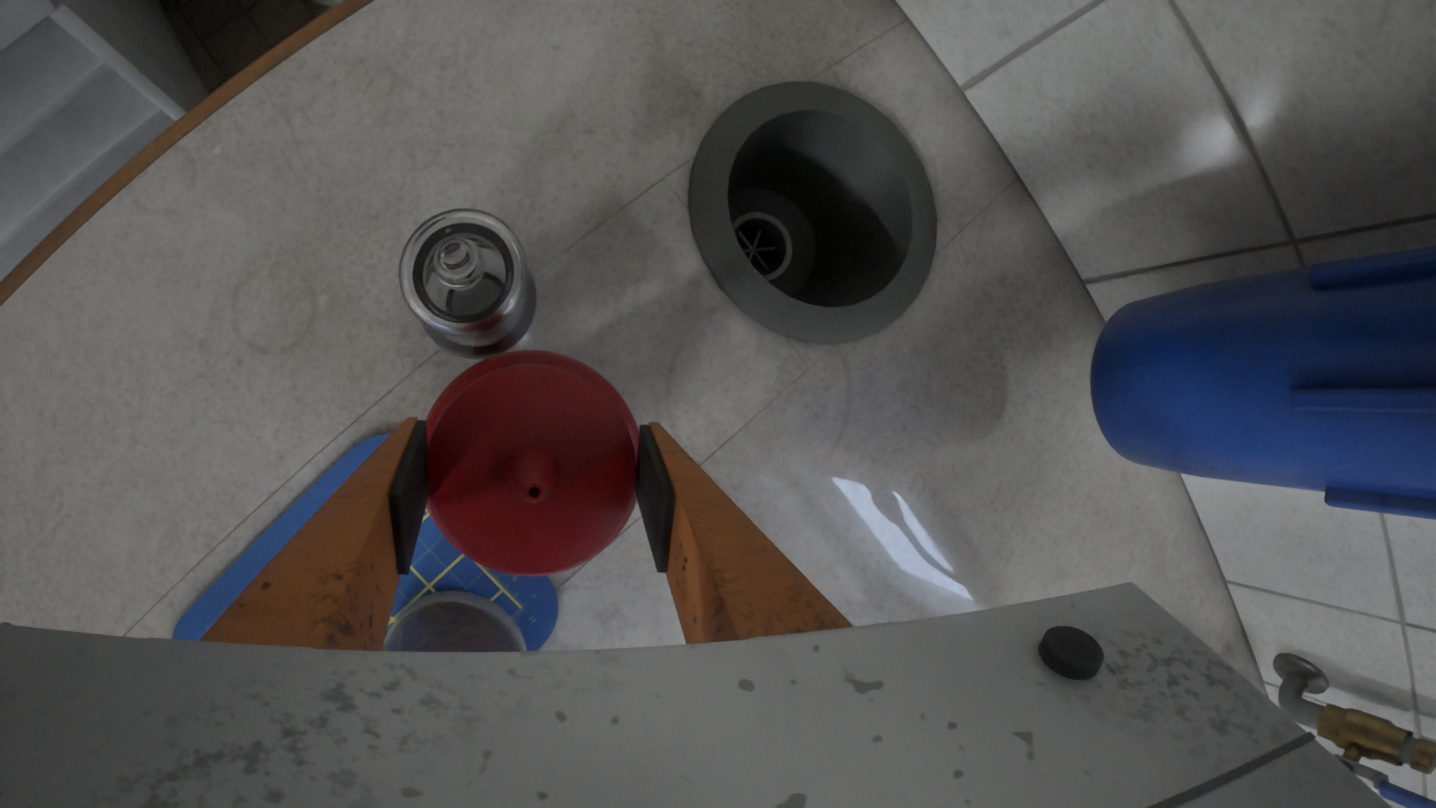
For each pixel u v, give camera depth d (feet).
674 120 1.072
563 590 1.017
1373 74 0.586
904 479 1.187
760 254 1.578
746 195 1.437
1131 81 0.910
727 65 1.099
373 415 0.939
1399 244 0.681
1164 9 0.779
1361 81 0.605
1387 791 0.978
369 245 0.937
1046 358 1.288
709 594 0.308
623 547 1.044
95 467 0.805
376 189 0.938
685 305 1.075
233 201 0.873
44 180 2.143
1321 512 1.079
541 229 1.011
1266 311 0.690
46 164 2.143
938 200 1.215
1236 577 1.435
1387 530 0.946
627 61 1.049
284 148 0.895
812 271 1.471
